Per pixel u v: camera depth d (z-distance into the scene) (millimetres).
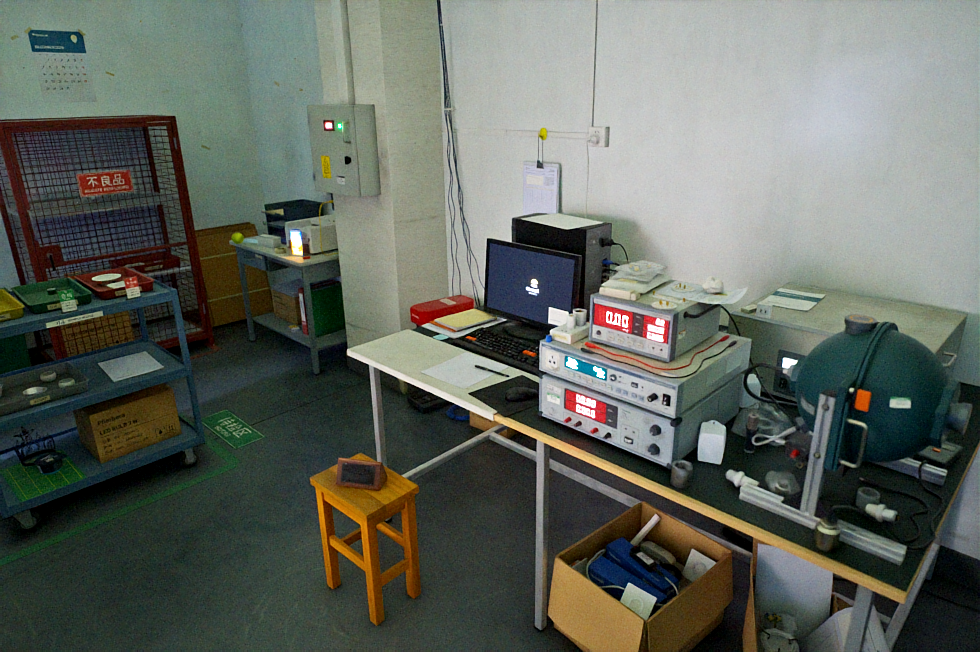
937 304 2118
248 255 4278
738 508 1491
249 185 5076
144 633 2125
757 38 2298
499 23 3087
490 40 3151
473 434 3327
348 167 3349
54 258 3758
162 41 4410
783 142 2325
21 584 2349
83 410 2813
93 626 2157
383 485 2123
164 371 2911
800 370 1497
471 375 2202
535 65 3002
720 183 2526
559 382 1825
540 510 1948
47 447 2942
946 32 1926
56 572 2405
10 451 2958
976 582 2239
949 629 2088
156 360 3035
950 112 1967
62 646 2080
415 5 3239
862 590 1310
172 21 4427
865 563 1313
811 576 1937
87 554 2498
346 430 3387
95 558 2475
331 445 3245
